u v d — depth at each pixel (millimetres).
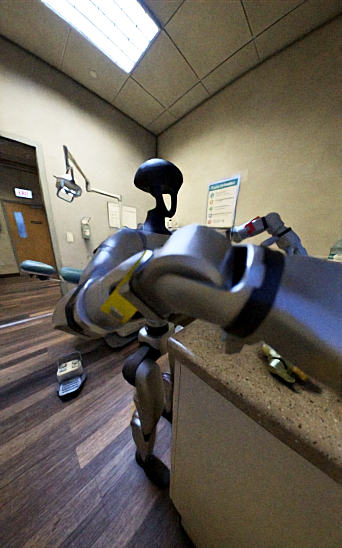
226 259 78
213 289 69
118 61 1324
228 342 133
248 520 222
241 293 66
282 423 146
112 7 939
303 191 1304
